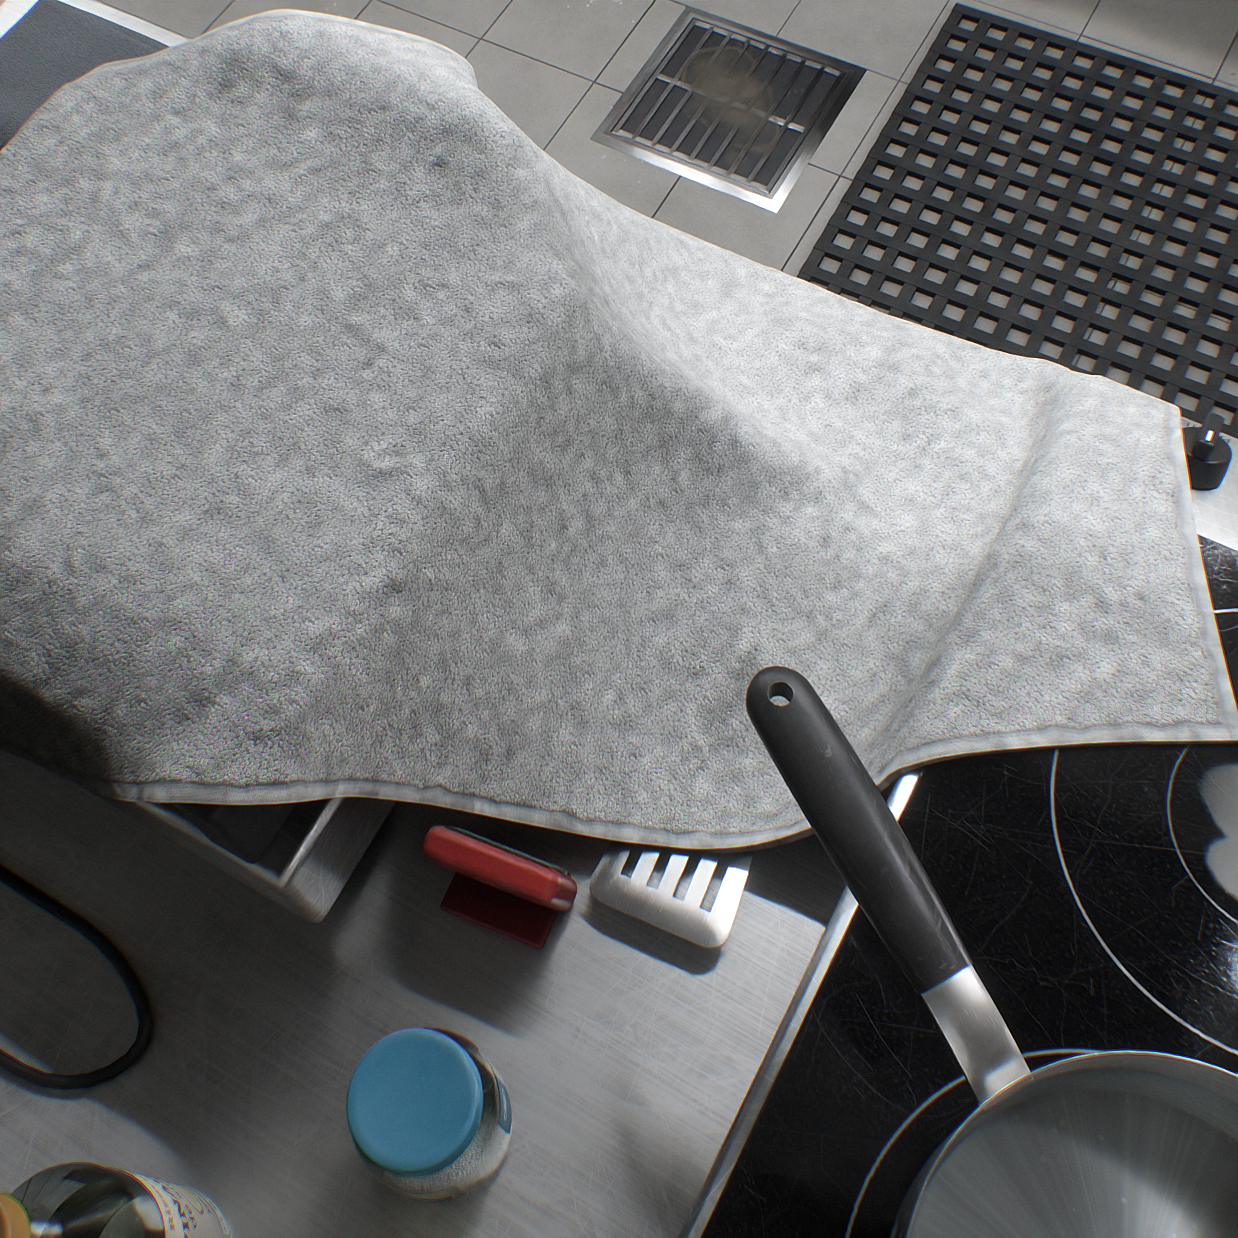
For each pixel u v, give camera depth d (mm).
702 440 799
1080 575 735
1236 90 2168
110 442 700
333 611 647
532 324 718
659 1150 698
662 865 766
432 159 765
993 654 717
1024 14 2272
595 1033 726
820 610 801
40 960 762
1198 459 770
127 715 650
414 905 764
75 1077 726
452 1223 689
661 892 746
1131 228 2042
